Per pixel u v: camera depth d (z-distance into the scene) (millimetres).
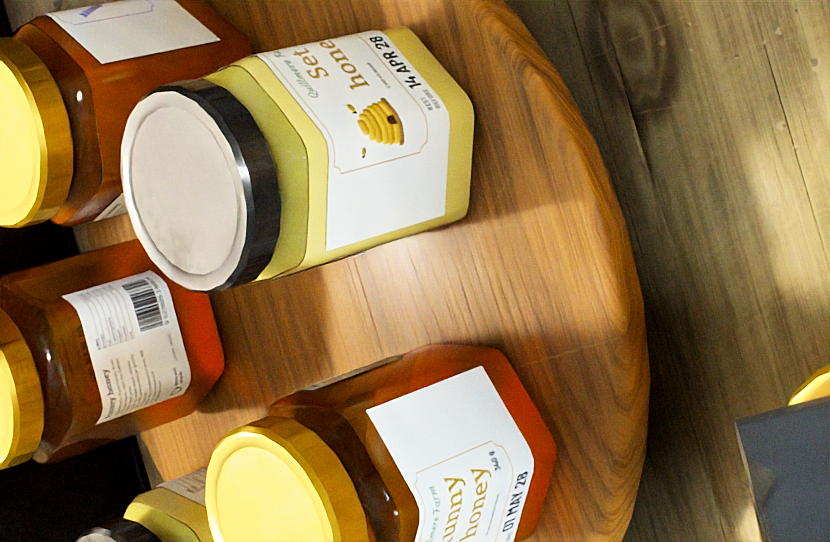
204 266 577
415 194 600
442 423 596
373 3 638
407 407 592
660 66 610
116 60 646
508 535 622
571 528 629
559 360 614
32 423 689
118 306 712
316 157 565
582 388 610
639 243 635
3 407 688
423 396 598
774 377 607
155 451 802
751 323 608
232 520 599
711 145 603
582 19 629
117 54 649
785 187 586
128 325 713
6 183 650
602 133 635
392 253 661
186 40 669
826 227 578
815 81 569
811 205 580
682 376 635
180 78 662
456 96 606
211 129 557
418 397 596
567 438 620
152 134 580
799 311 593
